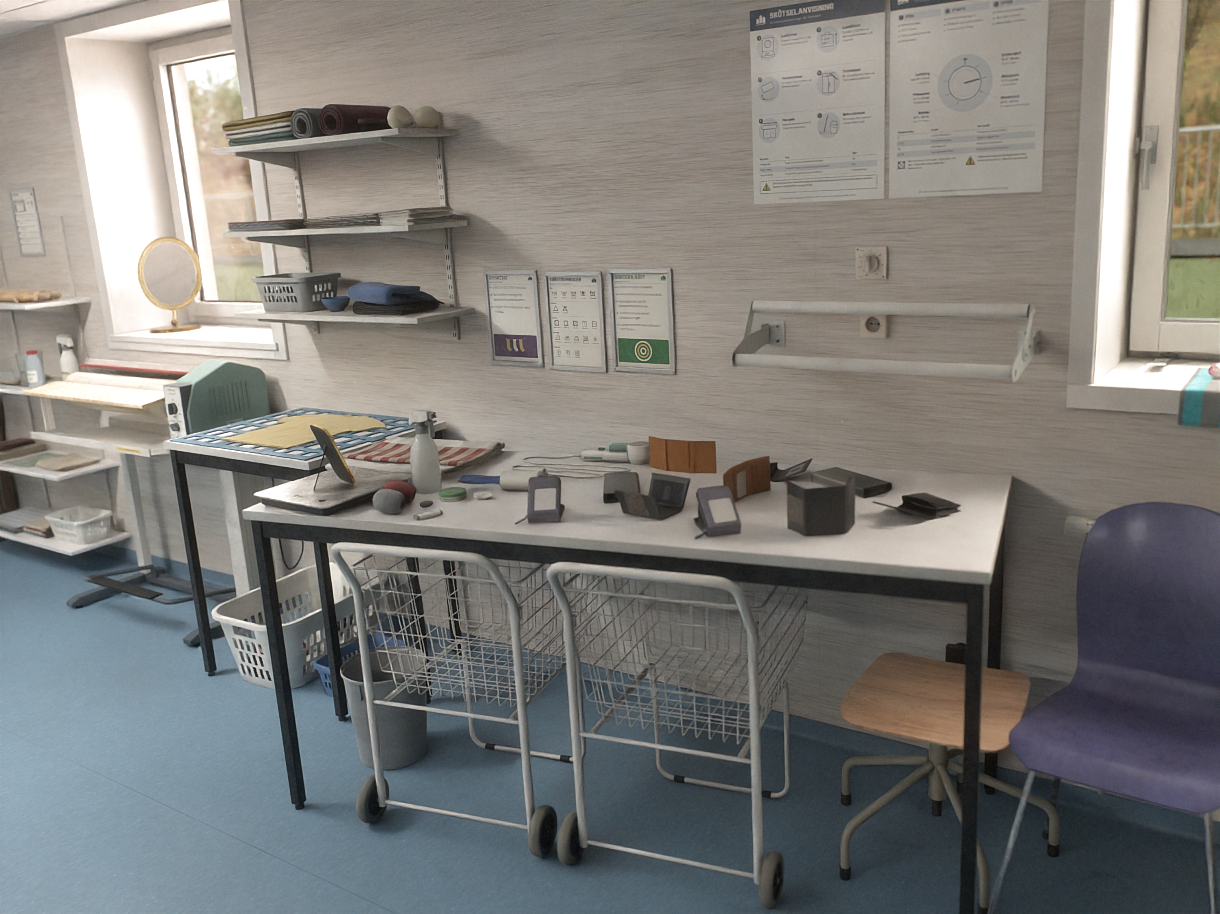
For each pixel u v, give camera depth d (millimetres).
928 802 2803
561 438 3437
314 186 3821
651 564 2321
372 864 2681
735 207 2902
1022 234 2499
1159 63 2567
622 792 2934
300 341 4059
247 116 3917
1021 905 2394
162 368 4228
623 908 2462
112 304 4727
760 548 2224
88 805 3027
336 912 2507
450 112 3389
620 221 3121
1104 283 2478
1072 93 2372
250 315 3750
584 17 3033
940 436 2723
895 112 2598
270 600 2787
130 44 4684
